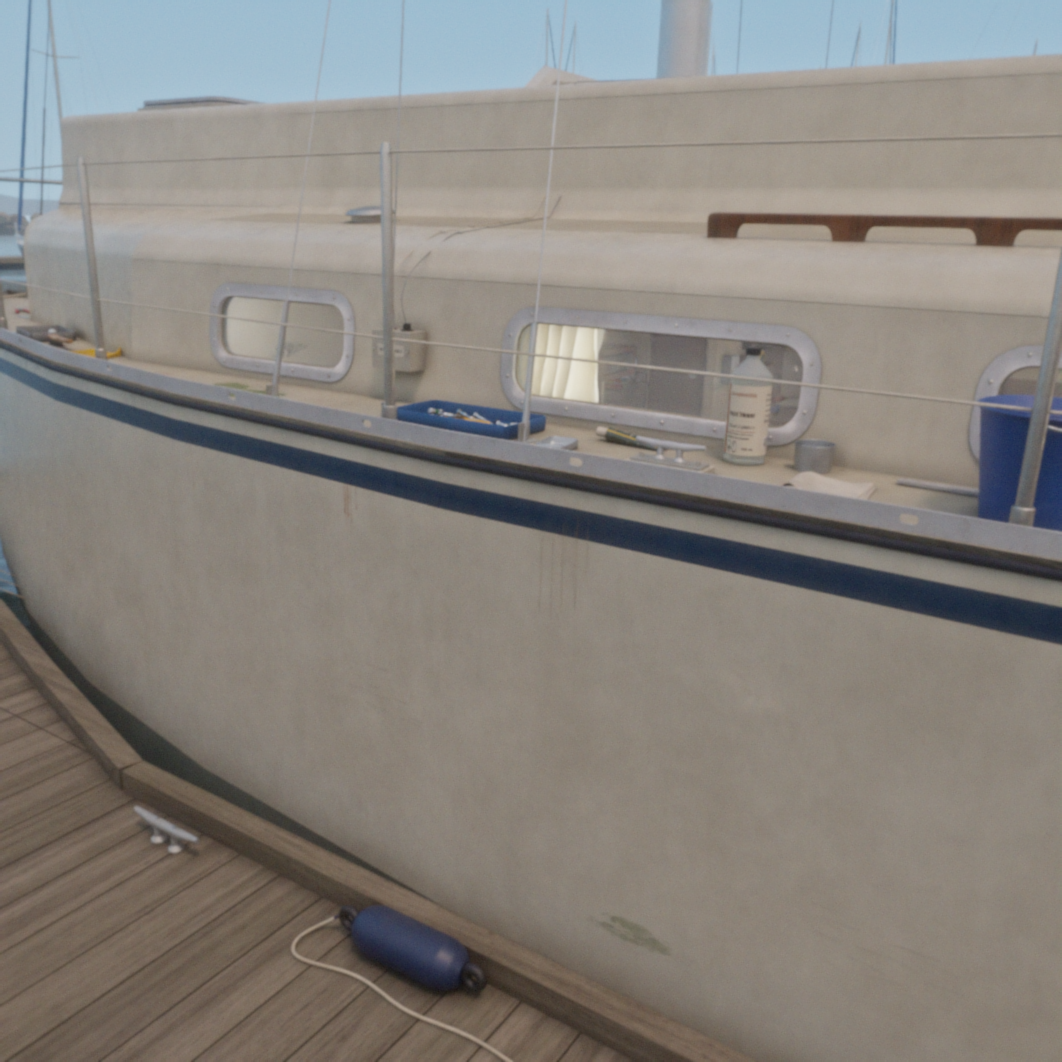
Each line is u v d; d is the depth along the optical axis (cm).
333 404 255.2
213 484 262.3
